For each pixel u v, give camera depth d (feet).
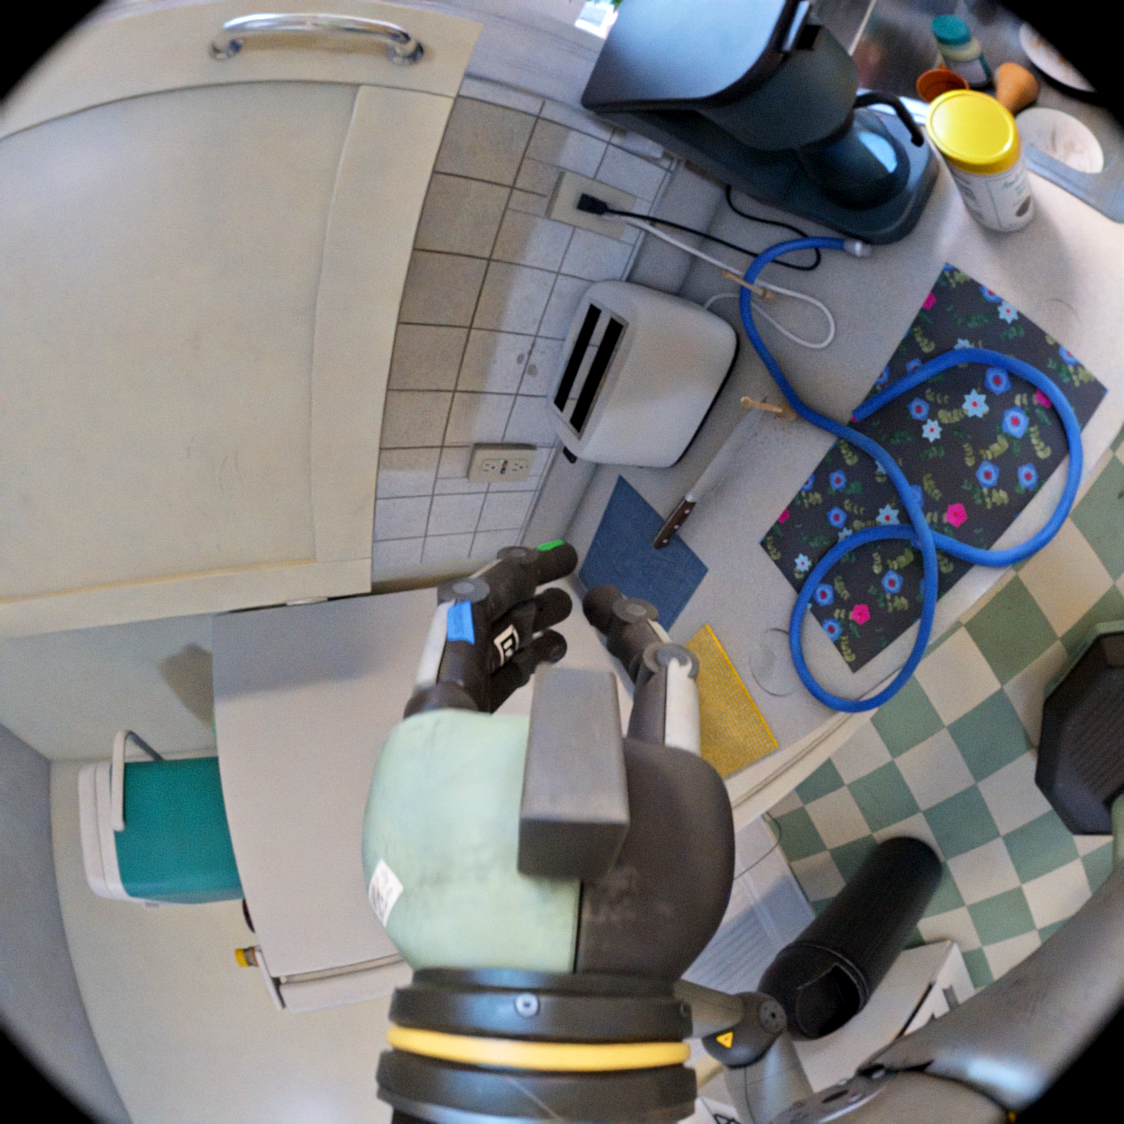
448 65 0.439
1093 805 1.232
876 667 1.476
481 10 0.708
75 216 0.306
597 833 0.172
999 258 0.738
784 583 1.861
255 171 0.475
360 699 2.392
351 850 1.815
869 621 1.496
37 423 0.522
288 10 0.225
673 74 0.682
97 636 2.085
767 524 1.910
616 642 0.586
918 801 3.327
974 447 1.039
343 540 1.266
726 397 2.002
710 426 2.121
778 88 0.576
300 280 0.697
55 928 1.398
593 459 2.090
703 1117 2.019
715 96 0.626
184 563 1.054
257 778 1.861
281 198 0.545
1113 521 1.588
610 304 1.715
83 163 0.239
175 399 0.729
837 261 1.322
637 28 0.691
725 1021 0.891
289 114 0.416
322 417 0.943
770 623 1.946
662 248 1.867
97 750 2.926
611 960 0.182
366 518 1.244
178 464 0.843
